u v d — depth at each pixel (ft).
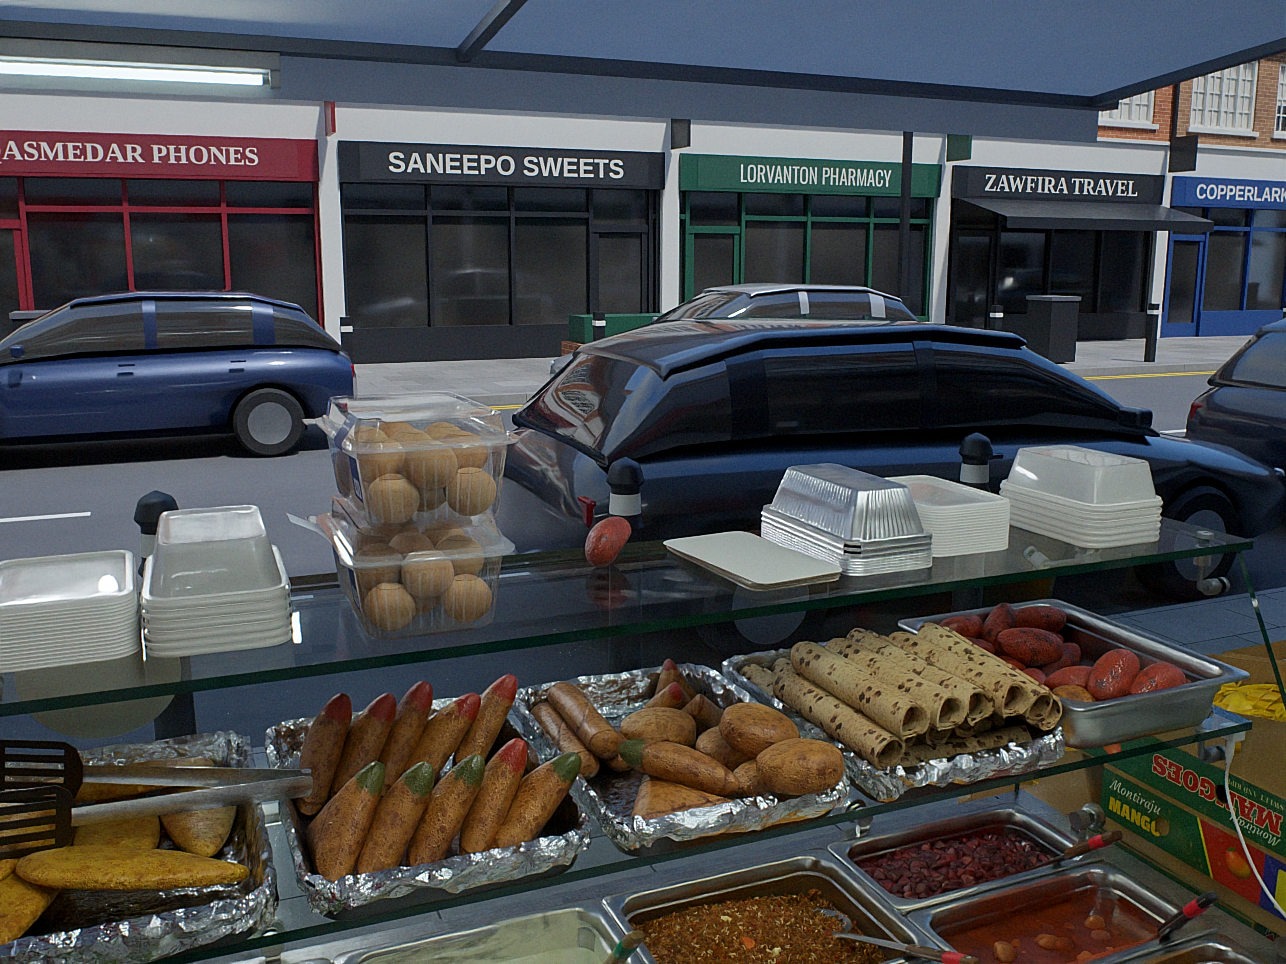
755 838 3.493
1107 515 4.202
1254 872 4.297
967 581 3.808
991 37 11.617
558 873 3.210
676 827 3.264
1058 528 4.344
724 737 3.706
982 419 17.911
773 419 16.463
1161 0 10.562
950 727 3.633
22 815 3.184
